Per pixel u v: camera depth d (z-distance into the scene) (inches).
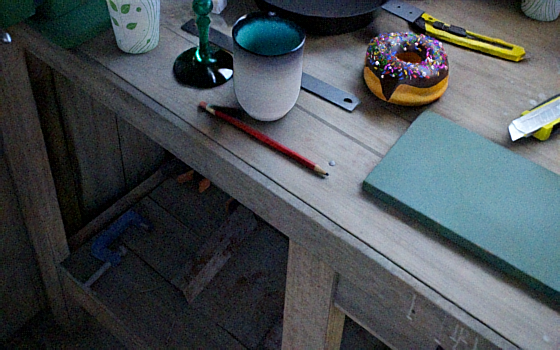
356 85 31.72
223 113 29.35
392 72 29.55
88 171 60.91
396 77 29.44
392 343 29.34
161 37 33.61
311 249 26.76
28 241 58.57
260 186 27.05
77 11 33.79
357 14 33.00
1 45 43.06
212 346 51.80
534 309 23.38
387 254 24.74
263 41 29.76
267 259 57.87
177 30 34.12
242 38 28.94
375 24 35.48
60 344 62.28
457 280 24.08
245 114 29.83
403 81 29.35
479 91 31.90
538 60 33.95
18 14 31.37
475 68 33.19
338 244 25.43
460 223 25.33
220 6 35.18
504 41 35.00
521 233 25.15
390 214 26.13
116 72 31.45
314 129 29.37
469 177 27.09
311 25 33.46
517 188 26.80
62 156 57.46
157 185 64.38
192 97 30.46
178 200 62.14
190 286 54.31
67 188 59.62
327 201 26.43
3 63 43.75
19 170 50.73
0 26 31.19
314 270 30.90
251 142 28.58
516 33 35.59
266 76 27.43
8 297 59.50
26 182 50.95
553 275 23.85
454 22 36.02
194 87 30.97
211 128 29.06
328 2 36.61
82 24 33.02
